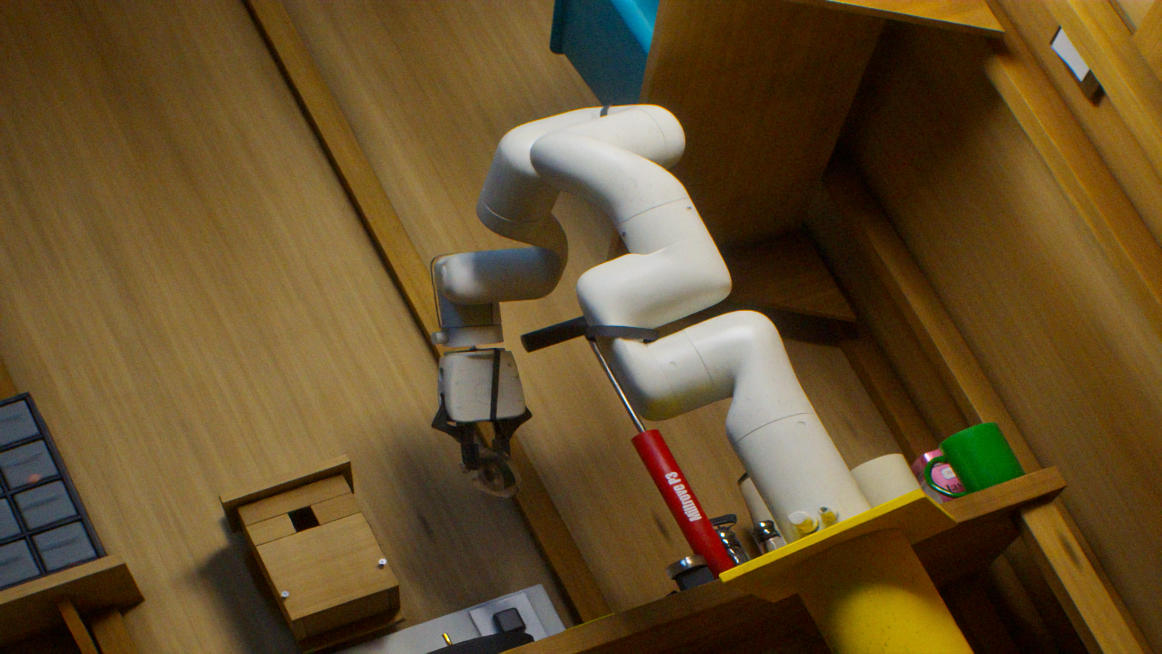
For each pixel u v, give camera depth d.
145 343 3.184
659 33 2.372
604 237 3.269
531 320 3.222
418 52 3.353
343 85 3.329
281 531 2.912
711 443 3.175
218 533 3.100
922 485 2.861
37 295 3.200
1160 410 2.437
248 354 3.185
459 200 3.277
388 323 3.210
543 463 3.154
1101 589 2.625
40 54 3.325
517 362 3.200
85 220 3.240
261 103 3.314
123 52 3.331
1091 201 2.277
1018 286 2.641
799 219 3.101
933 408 3.098
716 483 3.157
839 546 2.184
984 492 2.635
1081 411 2.636
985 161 2.565
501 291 2.638
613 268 2.271
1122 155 2.248
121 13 3.353
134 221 3.243
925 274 2.899
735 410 2.256
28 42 3.330
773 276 3.114
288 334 3.198
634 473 3.156
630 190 2.258
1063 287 2.526
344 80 3.332
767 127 2.729
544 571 3.104
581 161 2.263
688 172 2.783
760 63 2.532
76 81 3.312
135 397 3.157
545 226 2.536
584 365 3.204
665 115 2.343
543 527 3.083
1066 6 2.129
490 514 3.127
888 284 2.932
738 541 2.827
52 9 3.350
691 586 2.655
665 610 2.572
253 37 3.349
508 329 3.216
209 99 3.312
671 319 2.294
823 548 2.180
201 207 3.255
